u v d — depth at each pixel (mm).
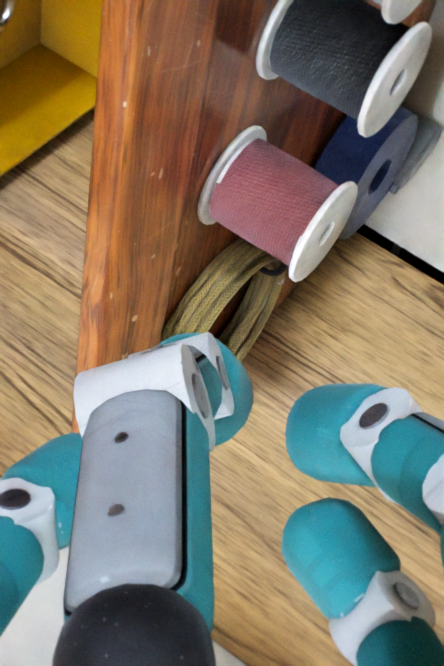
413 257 986
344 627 228
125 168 366
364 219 639
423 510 186
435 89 658
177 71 358
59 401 647
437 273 987
